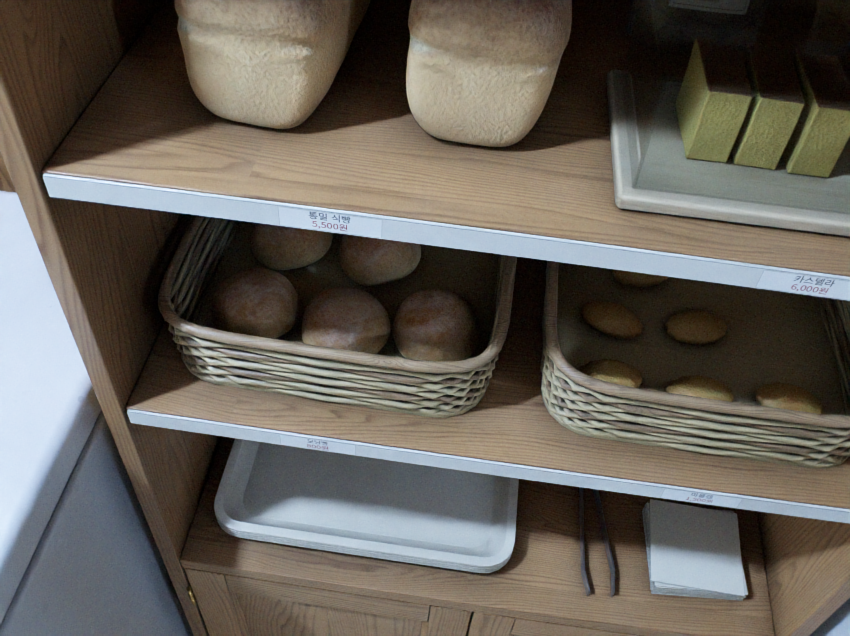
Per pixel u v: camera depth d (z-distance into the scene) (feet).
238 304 2.627
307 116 1.984
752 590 3.366
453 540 3.375
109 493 2.957
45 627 2.574
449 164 1.966
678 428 2.466
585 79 2.256
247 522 3.324
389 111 2.099
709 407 2.342
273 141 1.988
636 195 1.858
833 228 1.848
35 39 1.779
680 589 3.294
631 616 3.266
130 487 3.154
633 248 1.810
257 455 3.591
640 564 3.419
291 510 3.424
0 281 2.964
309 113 1.979
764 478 2.510
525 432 2.576
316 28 1.798
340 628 3.708
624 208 1.875
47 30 1.822
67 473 2.599
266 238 2.875
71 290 2.148
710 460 2.544
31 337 2.799
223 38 1.829
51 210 1.953
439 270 3.006
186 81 2.141
